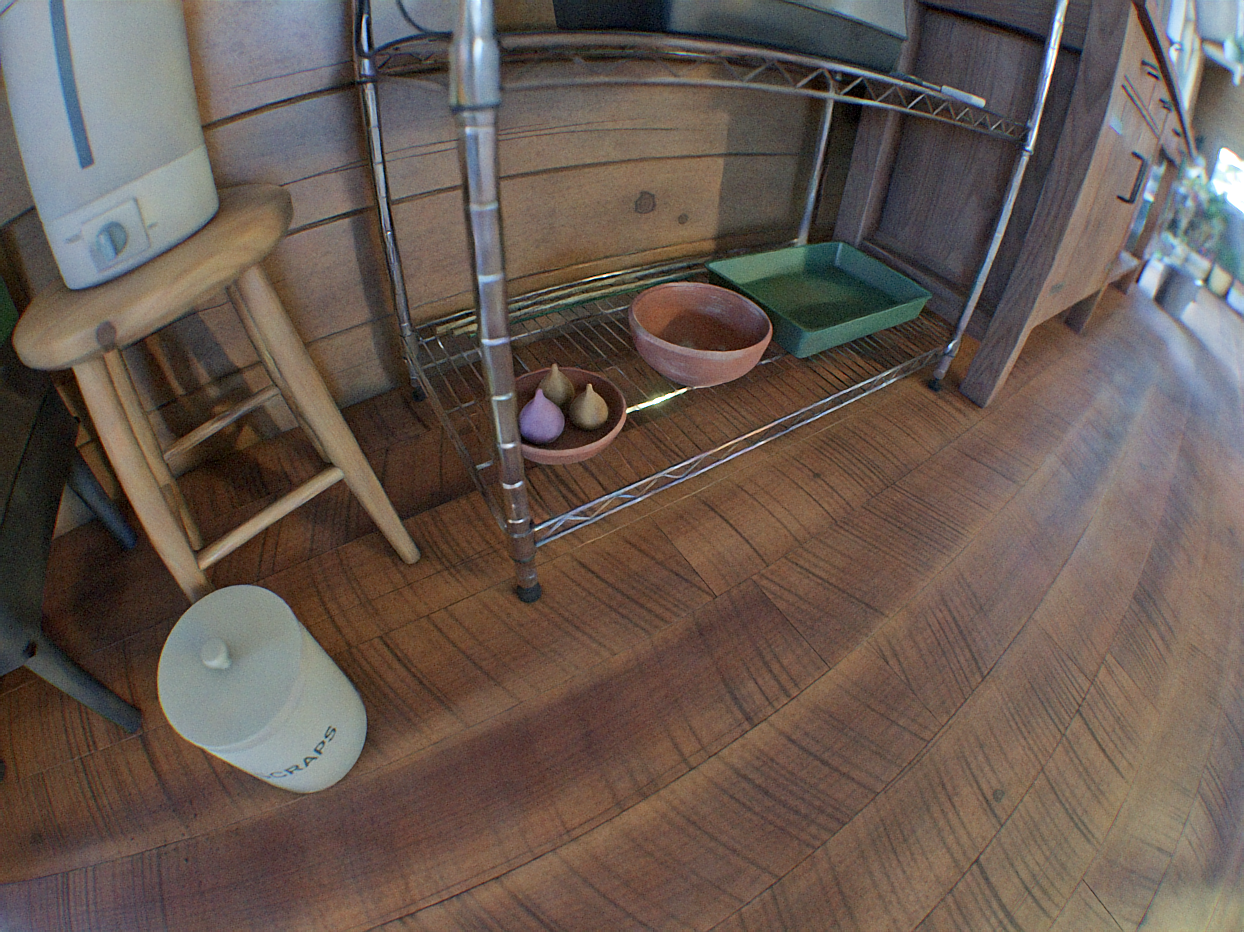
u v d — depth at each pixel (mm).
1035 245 714
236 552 639
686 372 646
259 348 556
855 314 891
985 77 676
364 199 653
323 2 429
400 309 745
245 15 383
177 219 296
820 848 433
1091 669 549
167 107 242
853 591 652
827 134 938
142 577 588
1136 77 478
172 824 374
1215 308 2345
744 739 520
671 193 933
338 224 655
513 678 560
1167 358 1344
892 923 366
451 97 248
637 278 981
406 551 632
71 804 341
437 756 491
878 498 767
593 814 462
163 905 305
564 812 461
